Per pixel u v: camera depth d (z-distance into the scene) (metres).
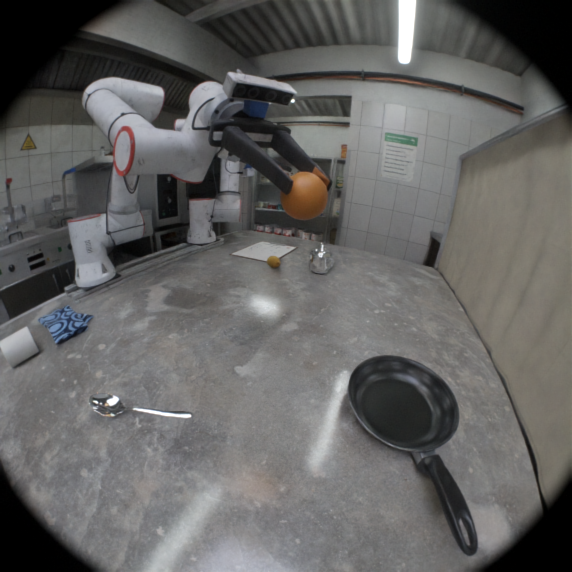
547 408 0.209
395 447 0.247
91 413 0.251
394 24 0.873
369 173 1.786
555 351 0.231
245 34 1.259
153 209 1.532
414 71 1.198
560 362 0.211
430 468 0.200
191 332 0.483
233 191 0.983
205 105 0.253
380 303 0.690
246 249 1.089
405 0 0.448
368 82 1.411
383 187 1.788
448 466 0.226
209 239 1.042
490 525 0.126
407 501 0.191
